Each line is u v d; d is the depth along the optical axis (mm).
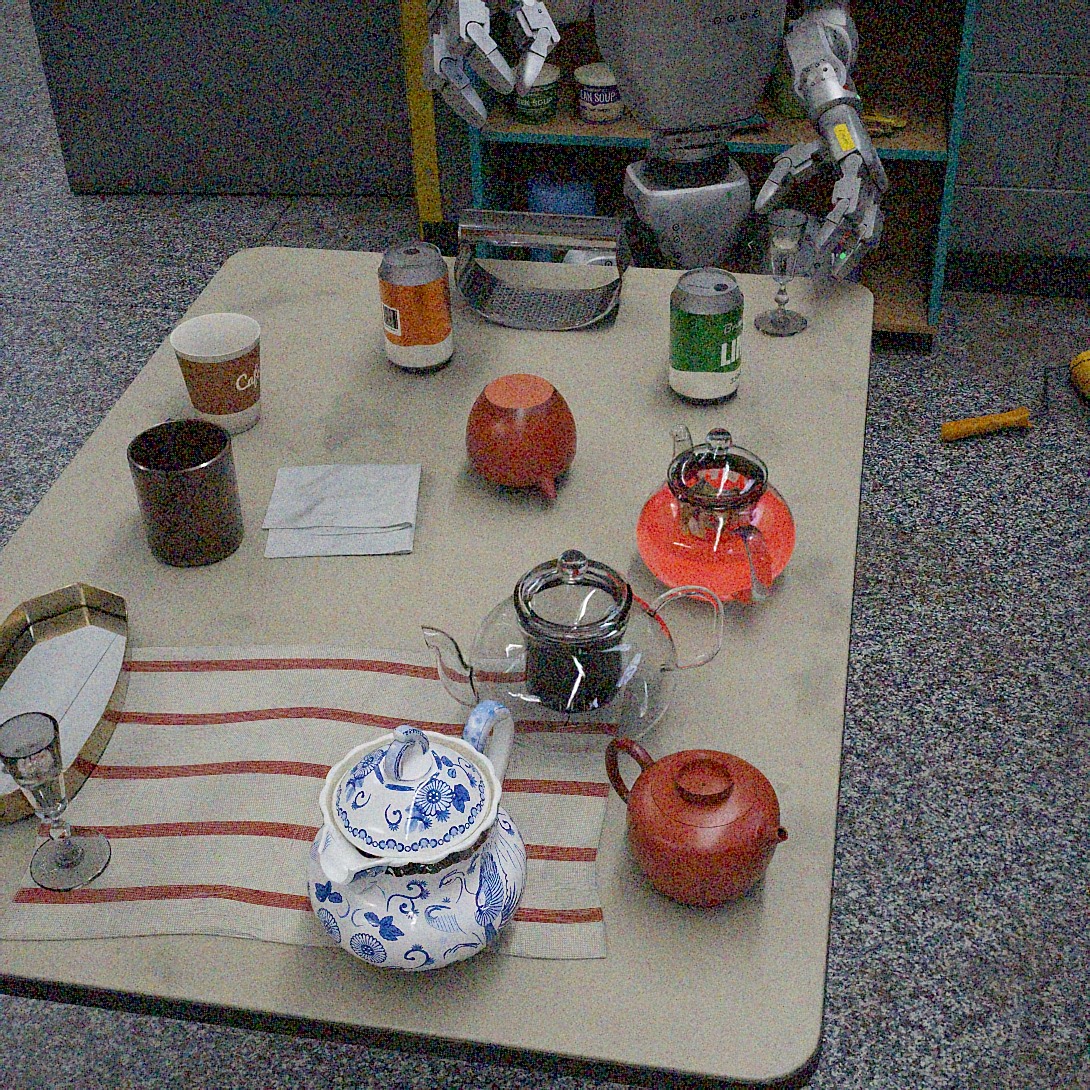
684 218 1864
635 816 1011
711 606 1282
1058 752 2197
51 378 3101
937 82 3014
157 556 1350
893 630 2415
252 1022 992
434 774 942
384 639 1263
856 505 1386
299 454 1480
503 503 1406
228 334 1519
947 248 3216
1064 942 1939
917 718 2260
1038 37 2949
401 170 3670
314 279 1760
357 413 1534
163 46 3553
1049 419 2866
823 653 1232
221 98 3609
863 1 2955
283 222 3627
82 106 3650
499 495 1416
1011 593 2476
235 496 1341
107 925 1039
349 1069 1829
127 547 1372
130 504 1424
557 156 3243
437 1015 976
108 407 3008
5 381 3098
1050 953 1926
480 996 986
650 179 1880
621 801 1114
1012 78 3001
